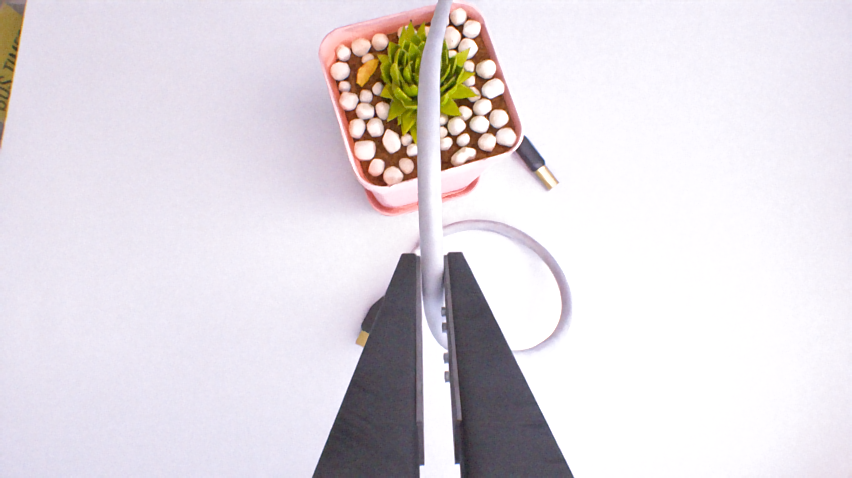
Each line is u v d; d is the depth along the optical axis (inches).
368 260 11.70
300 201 11.85
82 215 11.43
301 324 11.32
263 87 12.33
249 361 11.09
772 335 12.05
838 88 13.48
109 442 10.59
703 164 12.78
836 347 12.11
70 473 10.43
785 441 11.60
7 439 10.47
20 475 10.36
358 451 3.56
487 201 12.18
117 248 11.35
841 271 12.49
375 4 12.98
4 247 11.18
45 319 10.96
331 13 12.84
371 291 11.57
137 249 11.38
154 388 10.85
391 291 4.94
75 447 10.52
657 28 13.44
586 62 13.09
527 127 12.63
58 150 11.68
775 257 12.44
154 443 10.64
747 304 12.16
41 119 11.79
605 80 13.03
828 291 12.37
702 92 13.17
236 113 12.15
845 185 12.95
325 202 11.89
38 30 12.19
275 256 11.57
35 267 11.15
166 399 10.82
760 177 12.82
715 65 13.35
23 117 11.77
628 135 12.78
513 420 3.74
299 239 11.68
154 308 11.16
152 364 10.94
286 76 12.43
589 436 11.30
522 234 11.70
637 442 11.35
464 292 4.91
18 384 10.68
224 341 11.13
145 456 10.58
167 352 11.01
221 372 11.01
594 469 11.18
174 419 10.76
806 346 12.06
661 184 12.59
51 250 11.24
